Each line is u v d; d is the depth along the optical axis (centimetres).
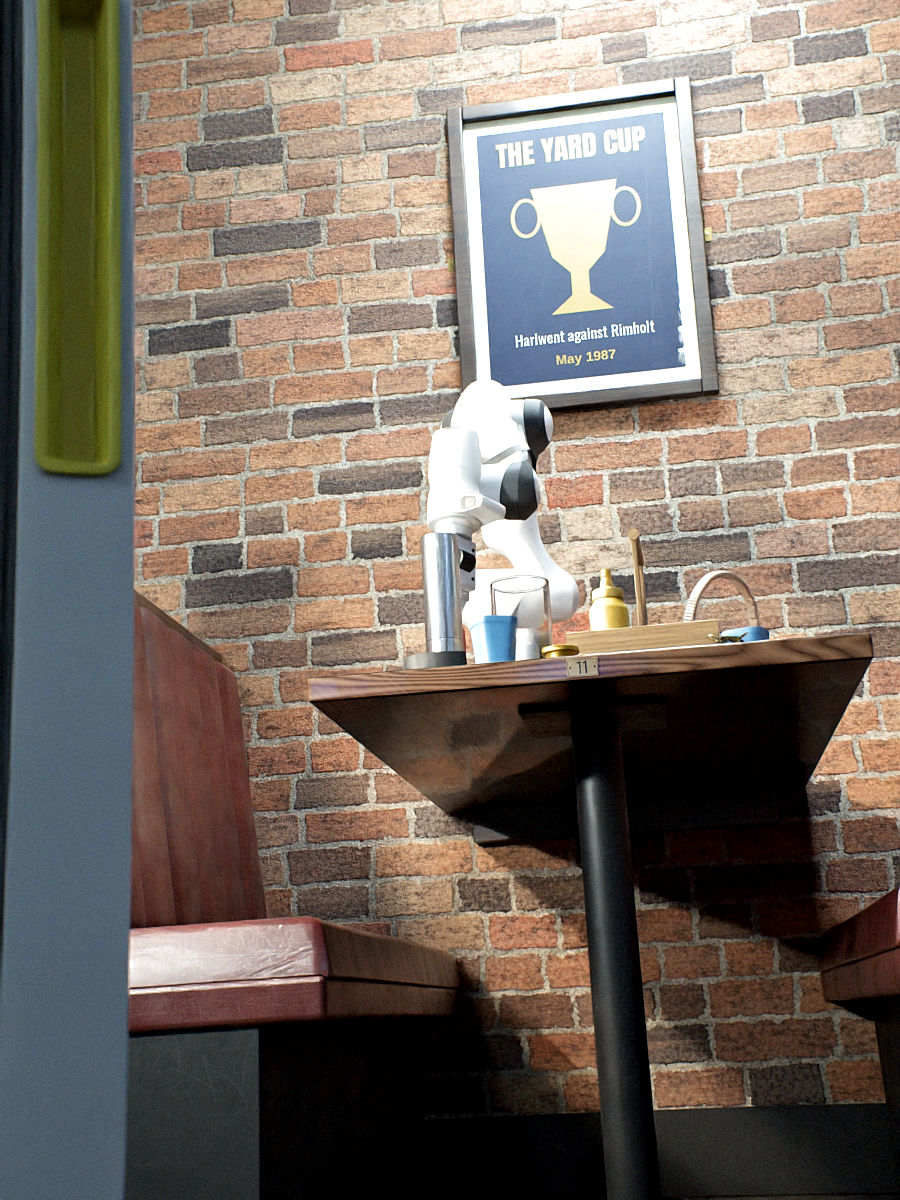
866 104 344.4
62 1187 49.7
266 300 352.8
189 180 363.6
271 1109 194.4
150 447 347.1
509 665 199.0
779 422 328.1
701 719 227.6
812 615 316.3
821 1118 291.1
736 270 338.5
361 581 331.8
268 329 350.8
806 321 333.2
